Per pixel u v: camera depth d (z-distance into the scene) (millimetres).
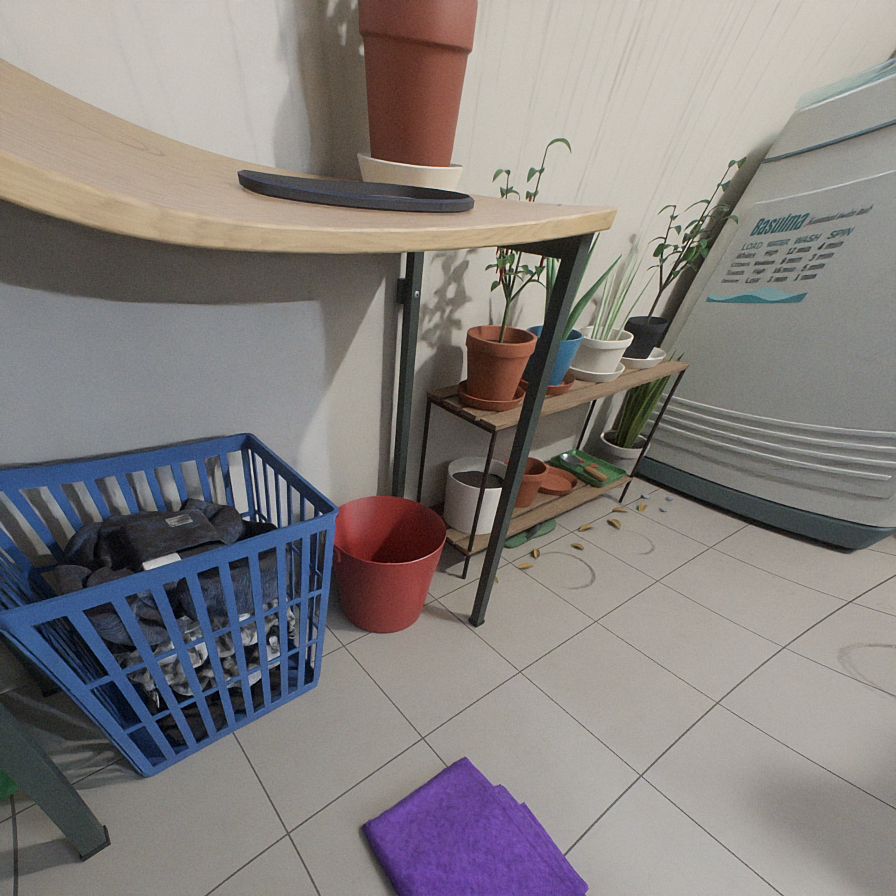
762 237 1481
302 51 782
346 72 818
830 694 1142
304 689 1007
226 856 785
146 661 688
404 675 1078
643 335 1388
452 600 1283
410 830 808
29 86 596
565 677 1109
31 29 668
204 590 701
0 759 598
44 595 846
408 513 1200
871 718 1107
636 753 976
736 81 1345
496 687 1072
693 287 1592
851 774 1005
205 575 710
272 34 760
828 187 1416
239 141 767
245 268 829
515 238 607
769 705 1100
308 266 885
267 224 439
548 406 1164
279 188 544
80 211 380
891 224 1372
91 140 510
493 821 819
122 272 749
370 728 970
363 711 999
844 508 1516
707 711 1070
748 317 1521
